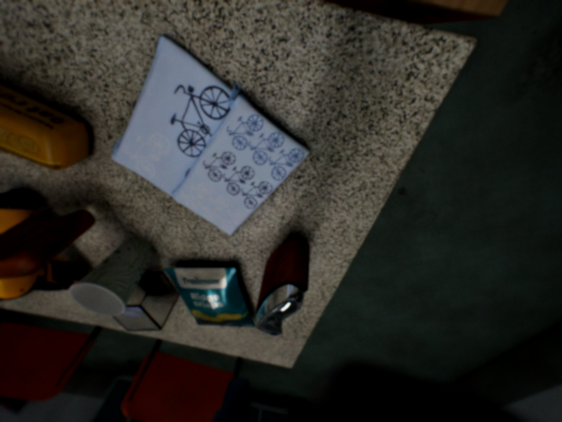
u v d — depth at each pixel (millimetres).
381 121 281
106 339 2445
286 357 642
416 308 1618
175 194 355
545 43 798
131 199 392
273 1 232
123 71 282
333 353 2088
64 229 327
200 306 471
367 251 1380
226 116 282
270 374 2482
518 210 1132
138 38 262
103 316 627
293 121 293
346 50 247
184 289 456
